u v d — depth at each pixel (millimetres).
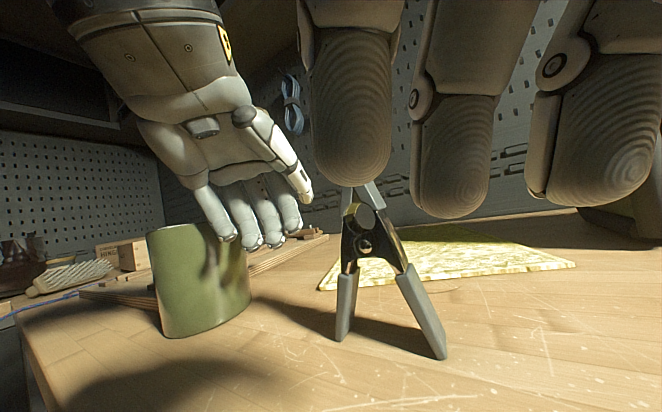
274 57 721
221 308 174
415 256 248
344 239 119
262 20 588
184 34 83
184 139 119
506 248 218
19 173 839
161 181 1241
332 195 629
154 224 1192
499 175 422
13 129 846
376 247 110
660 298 110
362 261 270
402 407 79
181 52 87
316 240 477
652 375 73
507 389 78
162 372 126
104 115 958
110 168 1075
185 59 90
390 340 117
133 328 201
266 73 746
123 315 245
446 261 212
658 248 165
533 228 290
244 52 685
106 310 278
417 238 346
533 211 401
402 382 89
